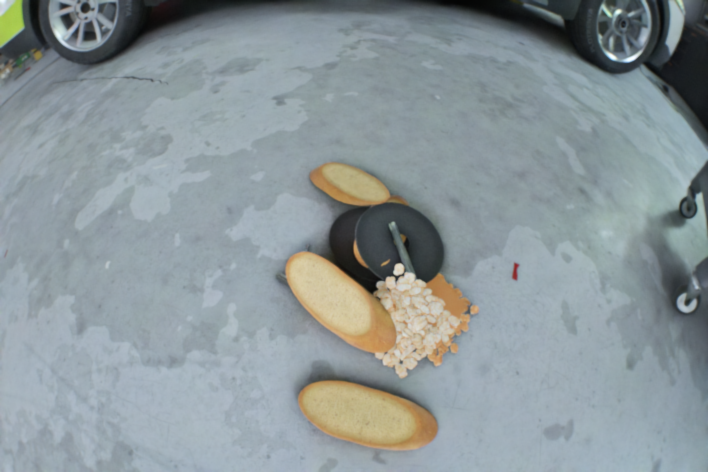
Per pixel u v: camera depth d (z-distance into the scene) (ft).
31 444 0.738
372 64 2.374
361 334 1.044
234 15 3.727
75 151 1.920
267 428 0.945
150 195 1.558
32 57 7.664
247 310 1.193
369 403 0.936
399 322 1.079
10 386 0.877
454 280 1.252
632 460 0.683
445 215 1.442
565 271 1.256
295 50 2.597
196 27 3.547
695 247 1.309
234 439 0.917
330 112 1.924
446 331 1.025
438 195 1.512
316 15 3.392
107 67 3.107
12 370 0.930
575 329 1.092
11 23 1.852
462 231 1.390
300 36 2.852
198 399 0.991
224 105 2.040
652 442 0.693
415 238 1.278
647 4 1.740
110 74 2.880
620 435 0.776
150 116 2.059
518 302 1.184
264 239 1.377
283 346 1.114
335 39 2.763
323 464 0.877
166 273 1.284
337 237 1.319
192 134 1.856
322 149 1.709
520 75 2.482
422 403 0.987
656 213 1.492
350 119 1.875
